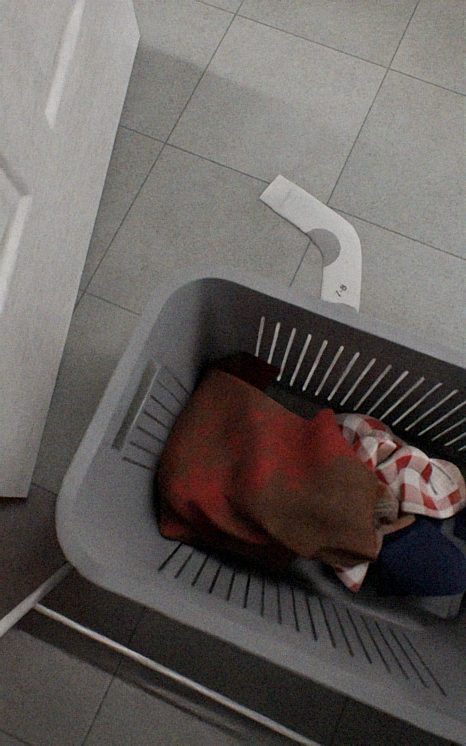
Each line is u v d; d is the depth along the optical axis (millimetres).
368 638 641
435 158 944
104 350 865
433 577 652
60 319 825
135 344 585
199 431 735
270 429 692
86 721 739
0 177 612
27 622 770
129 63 963
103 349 866
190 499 666
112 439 588
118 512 652
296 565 782
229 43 1006
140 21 1019
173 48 1004
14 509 807
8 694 748
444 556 651
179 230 915
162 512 742
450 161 942
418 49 999
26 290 699
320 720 737
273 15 1020
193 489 676
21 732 737
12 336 680
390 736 732
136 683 750
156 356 626
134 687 749
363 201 925
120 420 591
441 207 921
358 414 732
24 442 763
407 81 983
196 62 996
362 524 576
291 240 909
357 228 913
